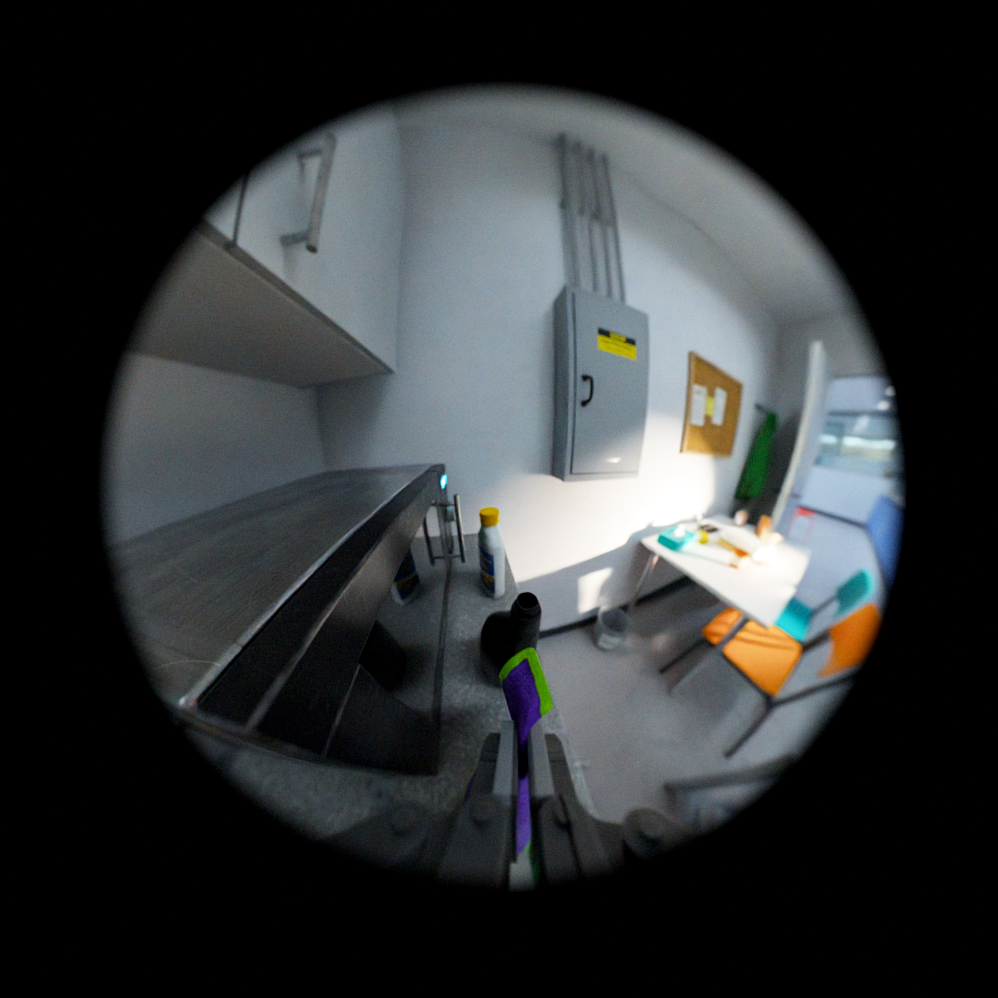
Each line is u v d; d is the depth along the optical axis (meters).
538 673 0.059
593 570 0.852
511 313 0.458
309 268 0.102
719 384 0.660
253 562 0.069
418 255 0.347
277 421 0.299
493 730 0.144
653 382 0.605
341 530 0.121
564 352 0.460
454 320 0.439
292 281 0.091
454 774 0.097
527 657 0.067
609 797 0.237
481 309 0.440
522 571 0.758
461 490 0.602
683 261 0.437
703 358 0.588
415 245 0.333
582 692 0.641
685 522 0.932
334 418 0.455
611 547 0.826
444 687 0.195
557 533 0.728
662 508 0.830
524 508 0.664
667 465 0.748
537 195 0.310
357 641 0.070
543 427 0.588
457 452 0.563
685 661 0.644
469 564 0.487
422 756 0.082
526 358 0.510
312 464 0.428
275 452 0.300
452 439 0.549
